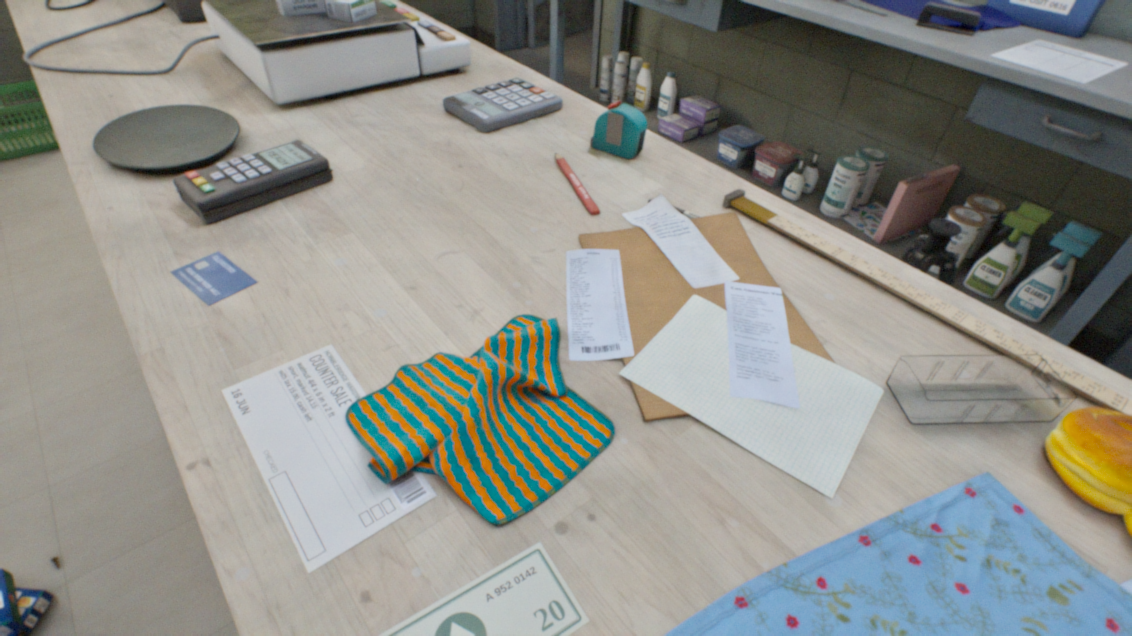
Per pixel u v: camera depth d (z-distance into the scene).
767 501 0.461
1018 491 0.479
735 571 0.418
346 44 0.947
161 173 0.786
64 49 1.104
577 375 0.551
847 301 0.655
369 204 0.754
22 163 2.567
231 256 0.659
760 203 0.806
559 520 0.440
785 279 0.679
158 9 1.313
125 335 1.826
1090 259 1.860
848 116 2.278
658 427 0.510
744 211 0.775
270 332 0.573
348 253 0.674
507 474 0.458
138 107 0.934
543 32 4.047
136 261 0.644
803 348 0.586
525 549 0.422
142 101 0.951
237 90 1.003
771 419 0.515
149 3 1.345
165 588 1.270
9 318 1.856
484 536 0.428
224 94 0.988
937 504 0.464
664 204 0.767
